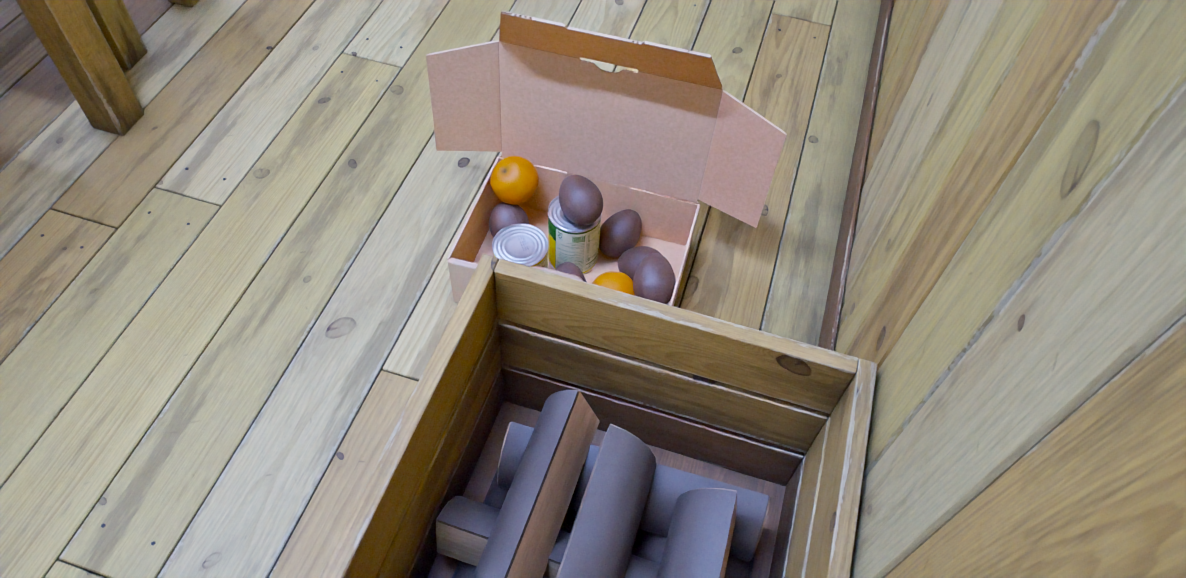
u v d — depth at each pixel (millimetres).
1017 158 559
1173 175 346
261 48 1481
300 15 1541
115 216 1244
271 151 1335
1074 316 401
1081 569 330
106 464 1016
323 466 1025
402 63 1473
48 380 1080
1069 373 389
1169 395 304
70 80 1262
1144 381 323
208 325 1138
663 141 1104
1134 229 366
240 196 1276
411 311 1166
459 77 1096
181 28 1506
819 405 826
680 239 1240
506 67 1084
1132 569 296
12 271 1178
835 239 1271
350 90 1426
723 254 1246
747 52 1527
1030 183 516
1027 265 481
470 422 901
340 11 1553
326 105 1402
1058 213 457
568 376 939
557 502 821
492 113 1146
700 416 918
